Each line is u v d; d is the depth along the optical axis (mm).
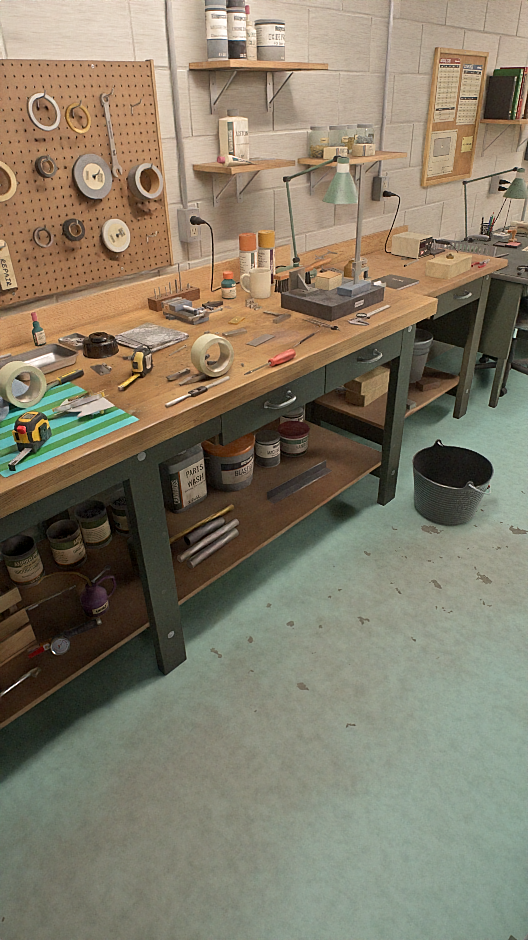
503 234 3656
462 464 2546
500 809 1460
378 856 1374
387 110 2655
